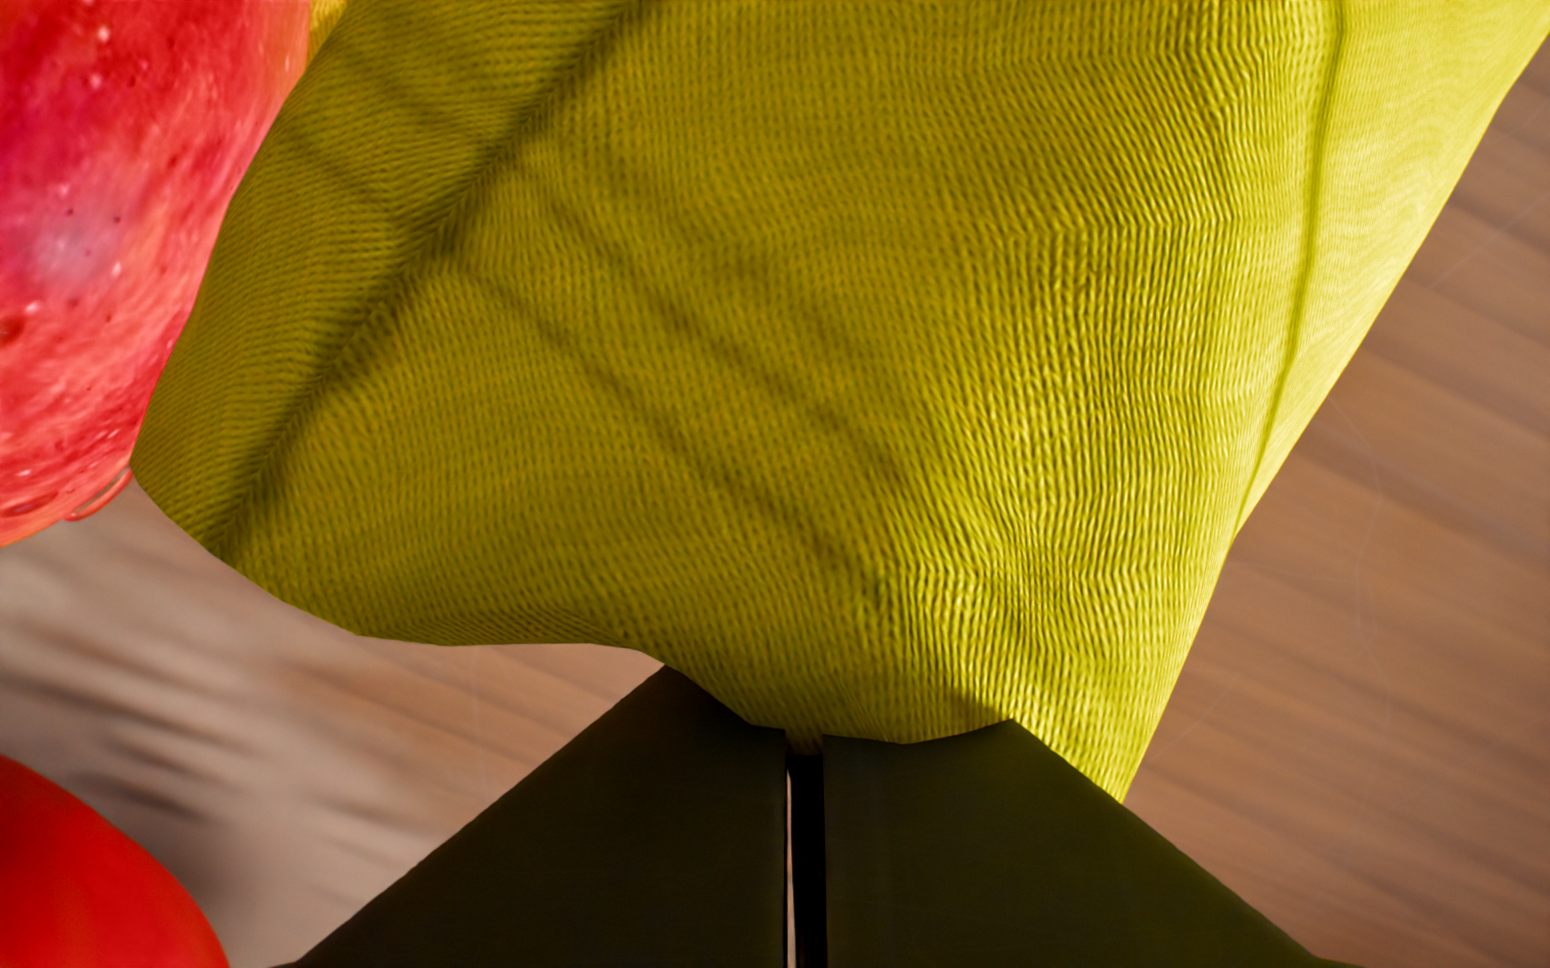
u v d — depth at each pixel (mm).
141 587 315
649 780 129
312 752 334
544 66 140
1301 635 326
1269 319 144
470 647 323
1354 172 150
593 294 136
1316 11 144
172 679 325
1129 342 139
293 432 138
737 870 120
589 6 140
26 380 201
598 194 137
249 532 138
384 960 112
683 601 133
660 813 126
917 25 138
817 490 133
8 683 325
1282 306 145
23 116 193
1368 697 333
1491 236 289
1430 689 333
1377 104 151
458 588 135
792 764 142
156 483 142
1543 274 293
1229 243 141
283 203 143
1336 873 354
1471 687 333
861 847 122
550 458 134
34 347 199
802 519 133
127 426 215
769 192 136
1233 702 333
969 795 127
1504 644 328
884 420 134
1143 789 342
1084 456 137
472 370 136
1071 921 115
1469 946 364
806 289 135
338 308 139
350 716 330
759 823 124
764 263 136
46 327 199
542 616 135
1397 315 296
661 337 135
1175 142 140
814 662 133
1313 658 329
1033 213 138
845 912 116
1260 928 114
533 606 135
